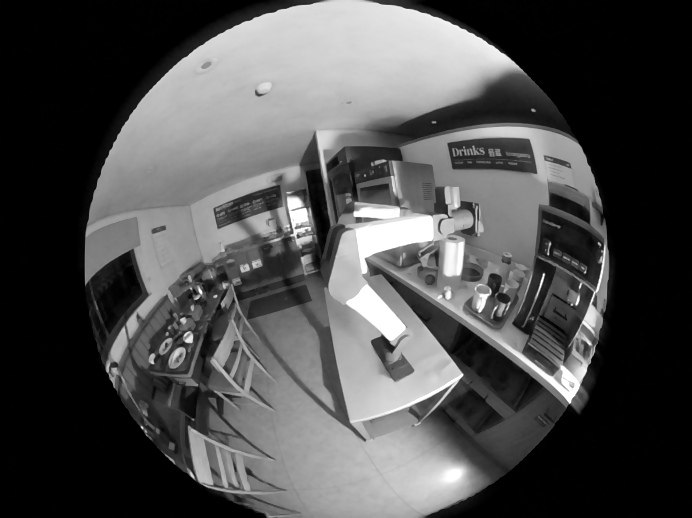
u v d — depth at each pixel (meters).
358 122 1.311
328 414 0.883
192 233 2.288
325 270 0.317
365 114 1.117
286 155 2.030
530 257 0.483
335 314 0.755
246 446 0.460
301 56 0.246
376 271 1.190
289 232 3.007
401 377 0.395
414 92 0.640
